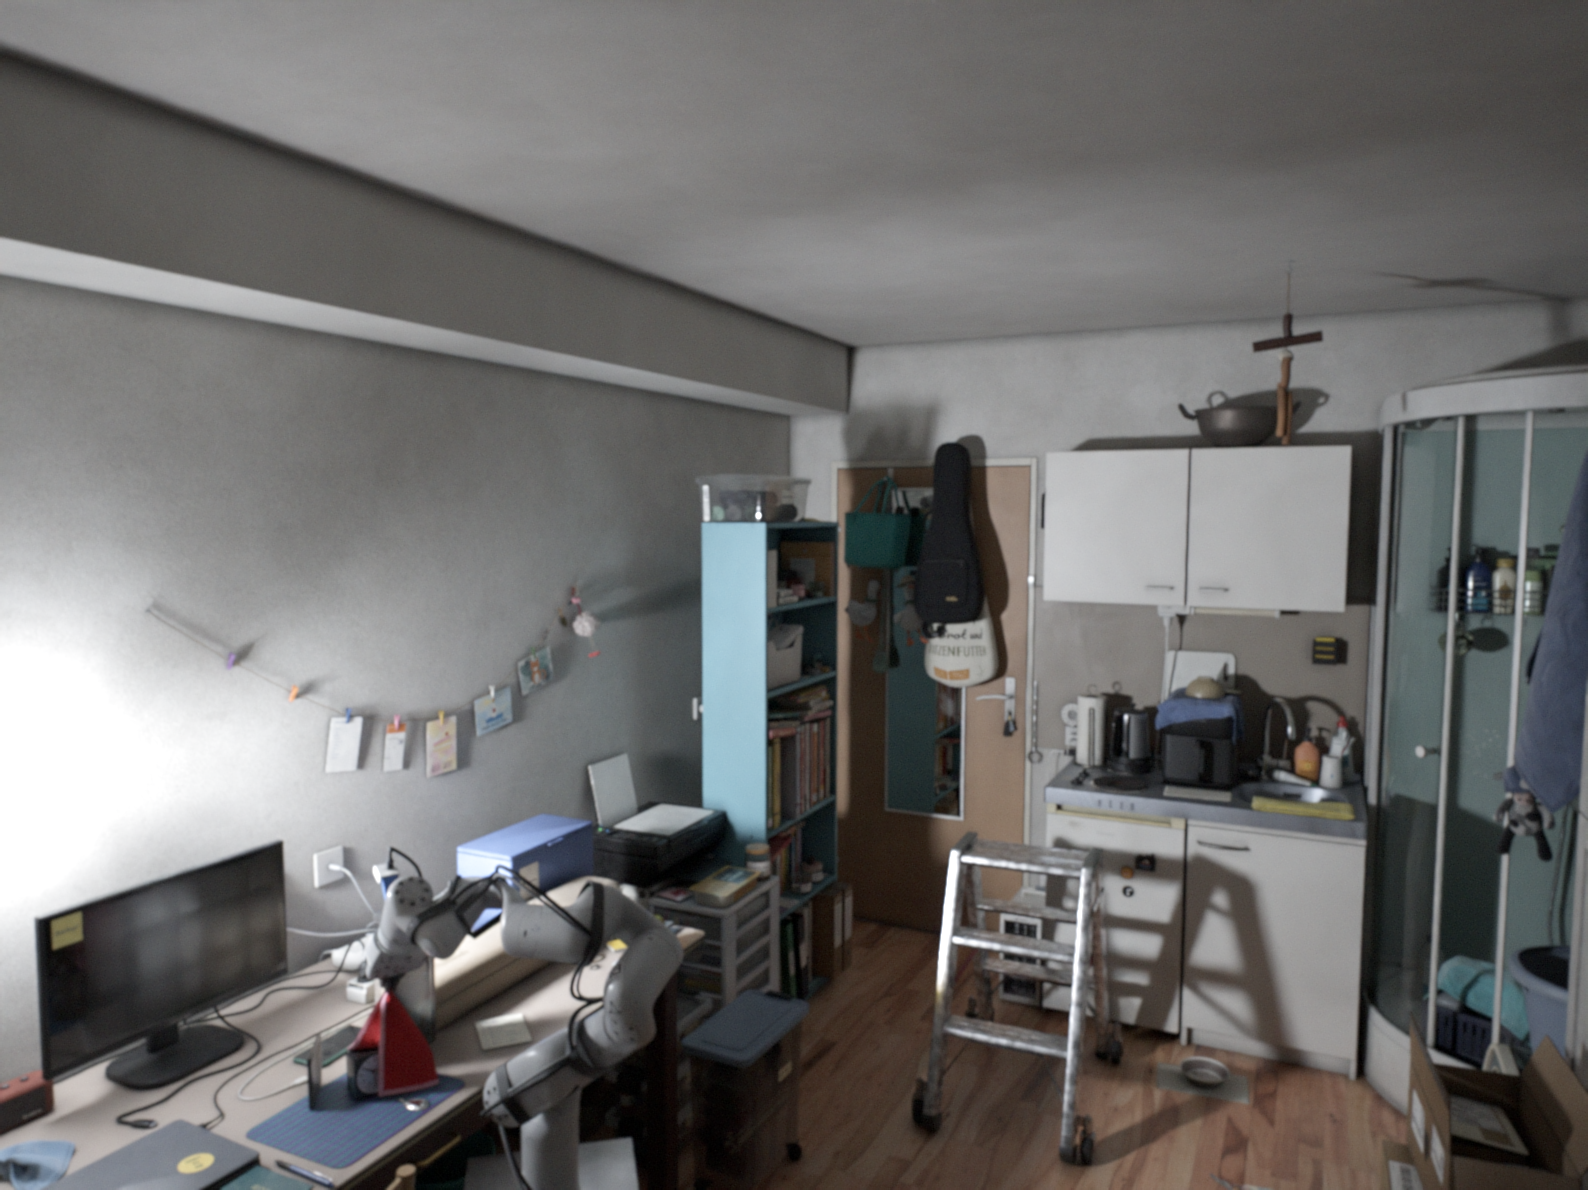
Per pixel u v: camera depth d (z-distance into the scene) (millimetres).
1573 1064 2472
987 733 4480
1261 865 3513
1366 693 3869
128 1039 2001
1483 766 3688
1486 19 1531
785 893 3960
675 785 4023
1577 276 3204
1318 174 2238
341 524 2607
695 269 3138
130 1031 2003
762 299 3583
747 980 3362
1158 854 3652
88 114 1777
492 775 3120
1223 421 3750
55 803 1841
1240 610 3931
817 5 1493
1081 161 2158
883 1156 3042
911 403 4531
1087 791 3724
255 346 2380
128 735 2156
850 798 4772
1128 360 4142
